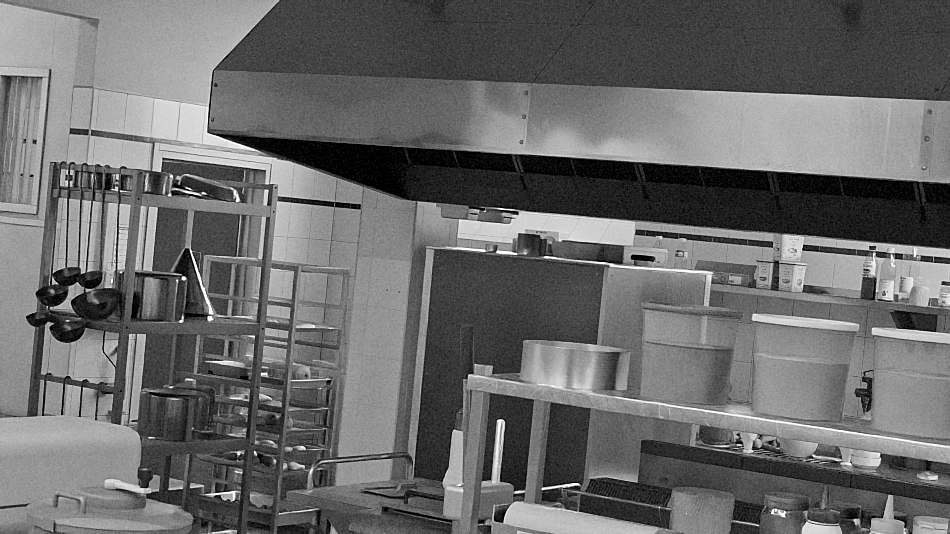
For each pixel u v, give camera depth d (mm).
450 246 7622
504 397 7173
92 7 9310
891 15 5131
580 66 5436
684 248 9756
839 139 4904
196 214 10592
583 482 6348
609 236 10108
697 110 5141
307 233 10881
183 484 8704
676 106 5178
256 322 8300
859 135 4873
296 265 8838
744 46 5243
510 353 7164
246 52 6171
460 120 5585
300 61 6002
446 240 7594
